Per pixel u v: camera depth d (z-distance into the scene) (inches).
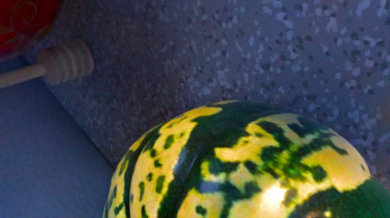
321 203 5.00
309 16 6.65
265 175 4.99
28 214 11.28
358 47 6.35
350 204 5.11
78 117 12.72
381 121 6.61
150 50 9.37
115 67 10.47
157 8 8.69
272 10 7.02
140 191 5.65
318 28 6.63
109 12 9.73
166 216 5.45
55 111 13.03
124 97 10.76
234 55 7.93
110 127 11.79
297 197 4.94
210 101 8.84
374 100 6.54
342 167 5.31
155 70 9.55
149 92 10.02
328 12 6.42
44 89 13.27
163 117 10.08
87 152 12.74
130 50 9.82
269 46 7.35
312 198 4.98
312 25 6.68
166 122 6.47
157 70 9.51
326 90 7.00
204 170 5.19
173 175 5.40
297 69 7.19
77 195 11.99
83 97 12.04
